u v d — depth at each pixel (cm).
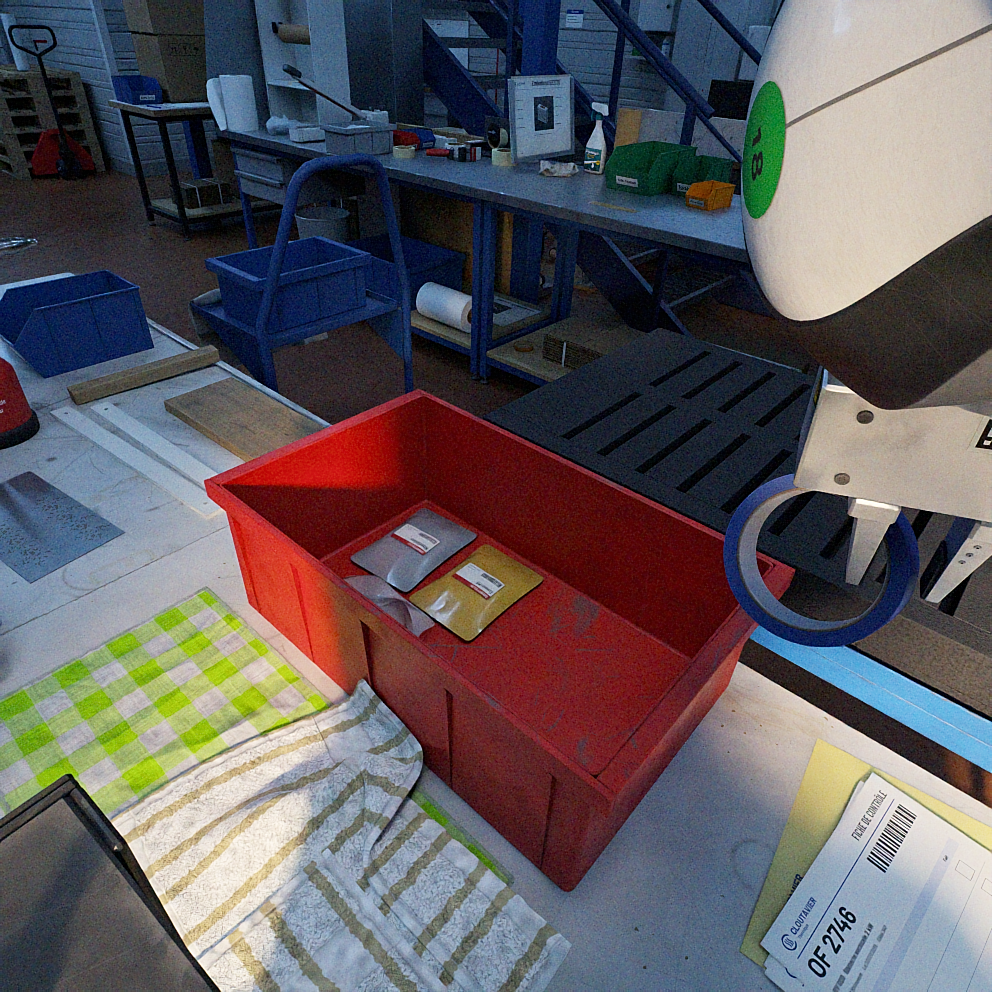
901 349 11.0
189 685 67.3
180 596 77.6
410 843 54.4
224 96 353.1
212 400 112.6
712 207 243.4
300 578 62.4
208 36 347.1
